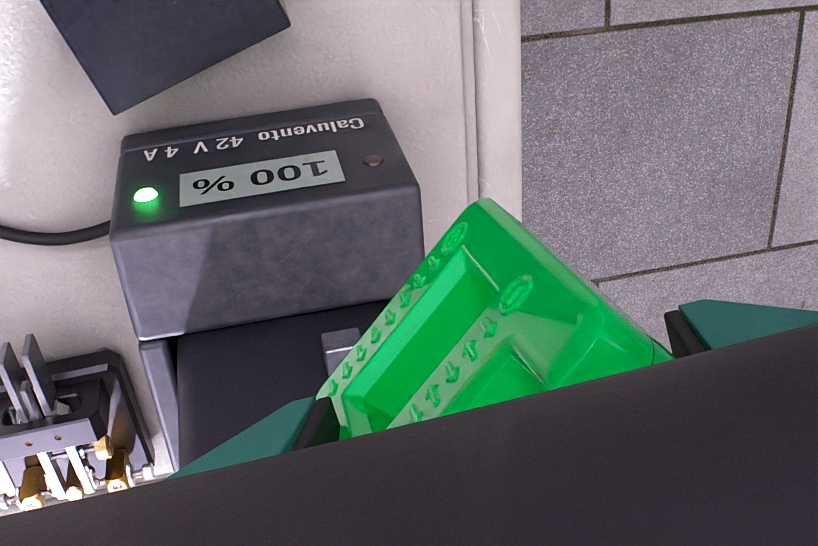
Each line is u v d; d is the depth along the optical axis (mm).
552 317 92
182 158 380
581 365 86
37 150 407
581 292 91
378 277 364
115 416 471
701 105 1314
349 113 408
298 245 350
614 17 1215
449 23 416
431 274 126
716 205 1413
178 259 342
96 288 450
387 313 130
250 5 355
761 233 1460
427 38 418
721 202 1412
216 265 347
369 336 131
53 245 425
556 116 1277
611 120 1297
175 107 411
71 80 394
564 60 1234
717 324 101
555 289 95
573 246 1398
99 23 346
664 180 1369
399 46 417
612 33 1227
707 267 1474
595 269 1430
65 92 397
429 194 461
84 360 460
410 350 124
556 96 1260
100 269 445
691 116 1320
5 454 432
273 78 413
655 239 1423
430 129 442
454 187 462
